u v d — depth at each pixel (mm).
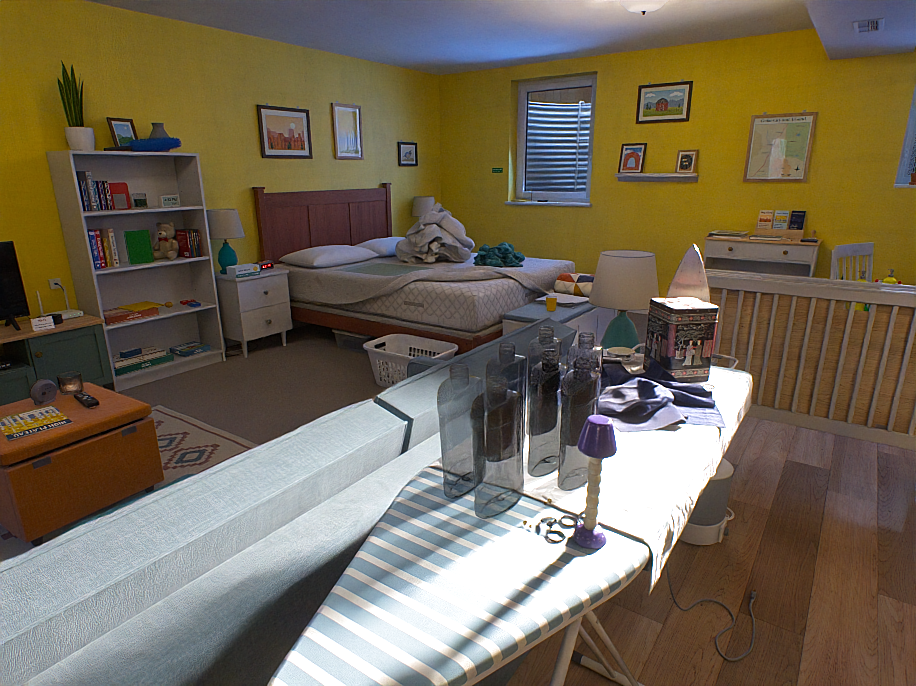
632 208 5407
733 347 2644
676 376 1233
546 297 3812
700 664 1630
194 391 3702
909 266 4327
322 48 4852
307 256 4593
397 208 6055
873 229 4398
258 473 967
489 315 3820
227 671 735
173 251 3923
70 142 3400
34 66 3308
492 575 660
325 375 3971
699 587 1929
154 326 4103
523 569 670
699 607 1841
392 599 625
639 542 716
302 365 4181
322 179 5169
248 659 759
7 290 3180
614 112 5287
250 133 4506
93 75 3559
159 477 2504
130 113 3768
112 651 688
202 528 840
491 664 558
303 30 4230
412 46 4806
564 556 691
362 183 5582
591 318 4054
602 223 5609
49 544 764
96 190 3514
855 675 1589
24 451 2052
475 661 549
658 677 1590
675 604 1855
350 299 4292
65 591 710
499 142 6033
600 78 5285
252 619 765
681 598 1881
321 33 4327
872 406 2386
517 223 6145
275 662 798
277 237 4816
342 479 1075
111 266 3658
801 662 1633
